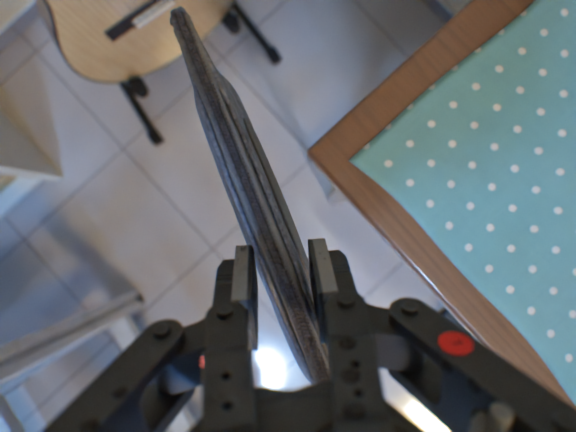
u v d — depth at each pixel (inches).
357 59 42.59
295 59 42.79
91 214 42.99
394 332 5.46
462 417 4.84
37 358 25.30
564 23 12.68
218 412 4.15
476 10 12.81
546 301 12.46
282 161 42.53
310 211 42.30
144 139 43.04
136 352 5.17
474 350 4.87
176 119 42.99
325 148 12.83
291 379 41.87
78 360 42.60
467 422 4.79
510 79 12.68
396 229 12.69
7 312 42.97
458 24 12.81
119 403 4.56
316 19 42.84
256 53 42.94
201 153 42.81
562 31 12.67
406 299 5.68
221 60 43.02
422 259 12.64
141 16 32.36
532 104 12.65
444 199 12.64
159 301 42.51
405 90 12.80
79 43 31.89
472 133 12.68
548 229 12.53
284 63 42.81
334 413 4.06
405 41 42.49
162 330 5.38
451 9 40.36
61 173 43.22
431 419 41.33
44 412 42.55
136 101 42.47
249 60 42.94
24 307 42.93
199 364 5.52
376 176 12.72
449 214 12.62
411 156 12.71
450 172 12.66
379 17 42.64
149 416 5.32
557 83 12.64
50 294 42.89
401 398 41.47
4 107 43.60
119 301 37.85
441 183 12.66
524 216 12.56
